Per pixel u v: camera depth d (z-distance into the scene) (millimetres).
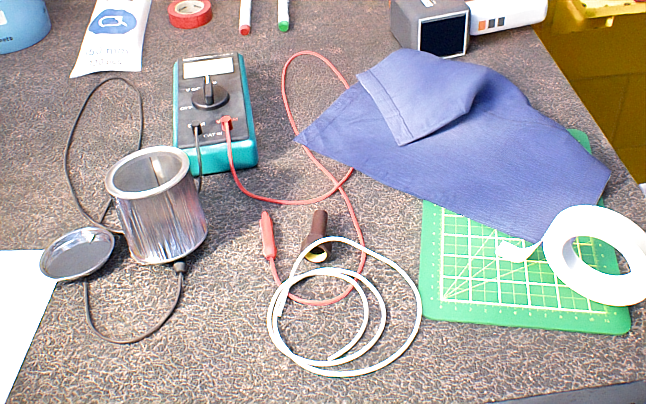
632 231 549
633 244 543
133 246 635
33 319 605
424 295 611
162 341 585
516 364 559
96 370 565
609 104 1429
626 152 1521
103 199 724
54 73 916
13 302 620
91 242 672
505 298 607
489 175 723
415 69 847
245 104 785
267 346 578
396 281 628
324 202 711
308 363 561
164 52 950
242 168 749
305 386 548
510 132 775
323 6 1041
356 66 910
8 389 552
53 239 681
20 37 954
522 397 537
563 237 584
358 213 697
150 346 581
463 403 533
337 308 607
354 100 839
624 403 564
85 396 547
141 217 607
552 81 870
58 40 984
